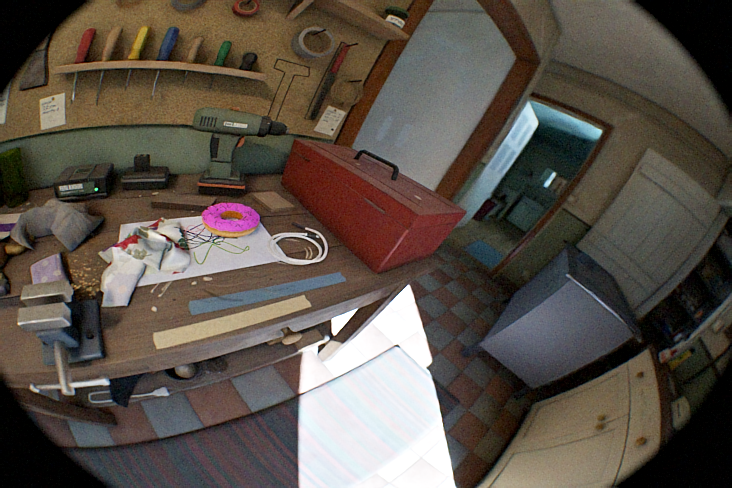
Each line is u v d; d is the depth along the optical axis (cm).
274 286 32.4
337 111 62.9
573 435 38.3
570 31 64.9
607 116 109.7
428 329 133.4
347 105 60.4
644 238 101.2
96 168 29.2
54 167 23.8
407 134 180.7
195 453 36.0
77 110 20.1
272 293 31.2
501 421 79.9
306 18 33.7
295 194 58.4
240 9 23.4
